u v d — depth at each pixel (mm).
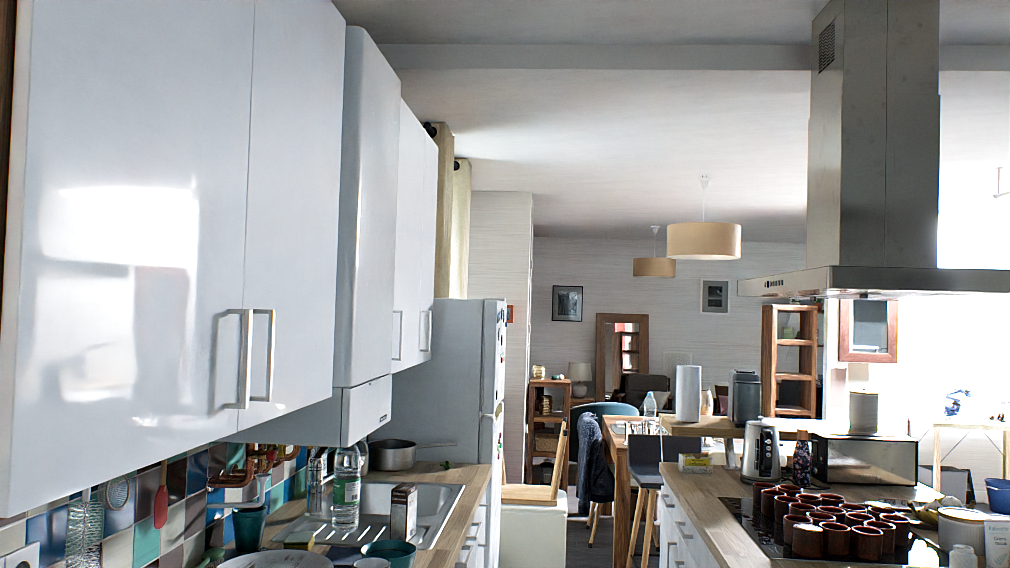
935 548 2029
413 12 2384
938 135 2048
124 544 1439
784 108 3344
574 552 4536
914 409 6196
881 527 2031
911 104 2057
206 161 1045
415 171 2540
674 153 4344
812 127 2309
